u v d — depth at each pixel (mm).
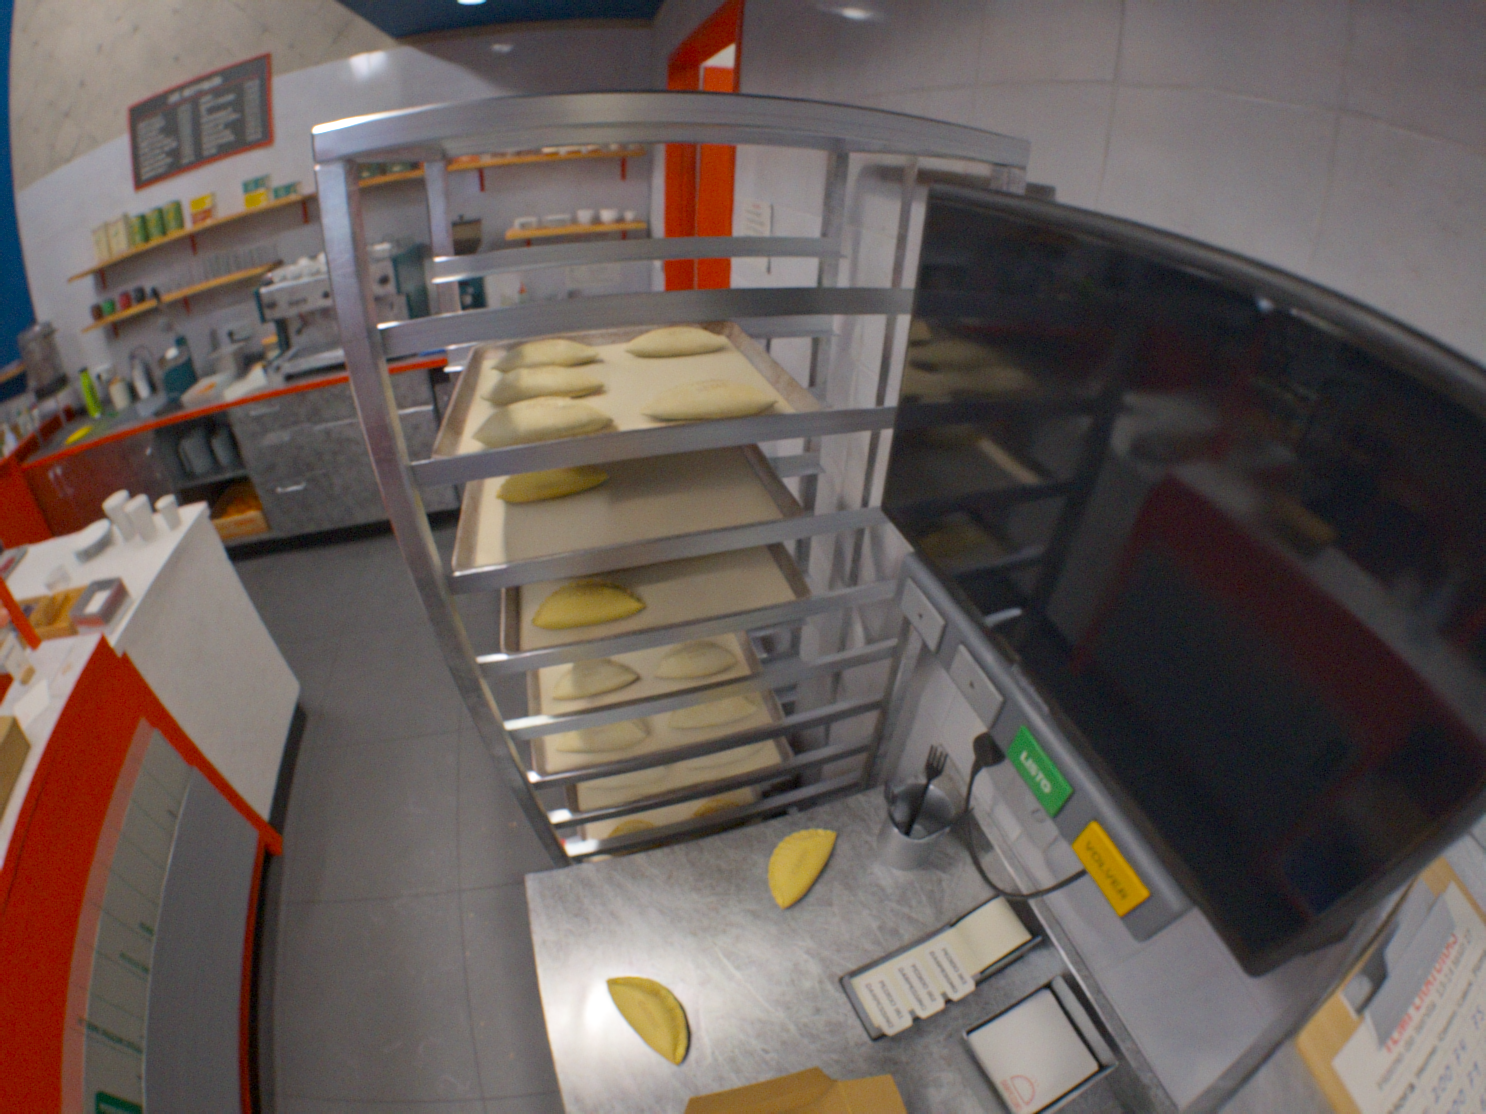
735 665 899
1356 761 133
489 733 567
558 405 490
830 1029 516
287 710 1538
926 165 619
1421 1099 67
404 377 2214
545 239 2637
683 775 850
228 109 1535
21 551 876
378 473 381
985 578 338
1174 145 326
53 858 390
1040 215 246
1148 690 228
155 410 1805
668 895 643
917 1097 446
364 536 2588
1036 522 289
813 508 1032
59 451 1453
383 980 1038
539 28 2011
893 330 688
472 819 1508
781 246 750
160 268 1752
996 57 462
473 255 610
